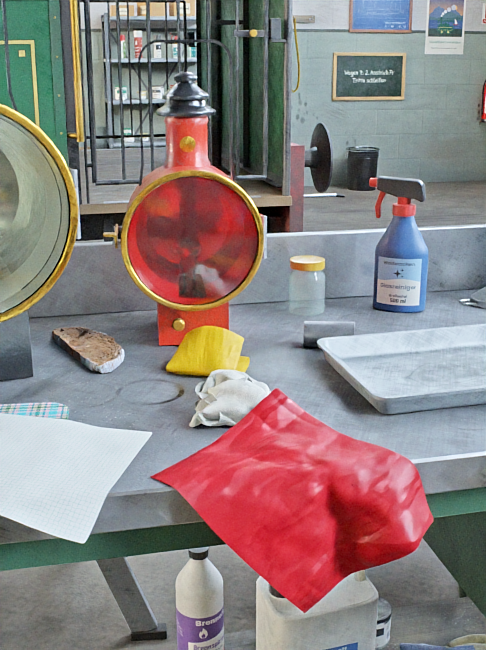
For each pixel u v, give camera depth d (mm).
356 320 1402
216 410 990
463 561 1162
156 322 1395
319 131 4482
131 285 1439
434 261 1551
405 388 1111
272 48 3561
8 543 891
